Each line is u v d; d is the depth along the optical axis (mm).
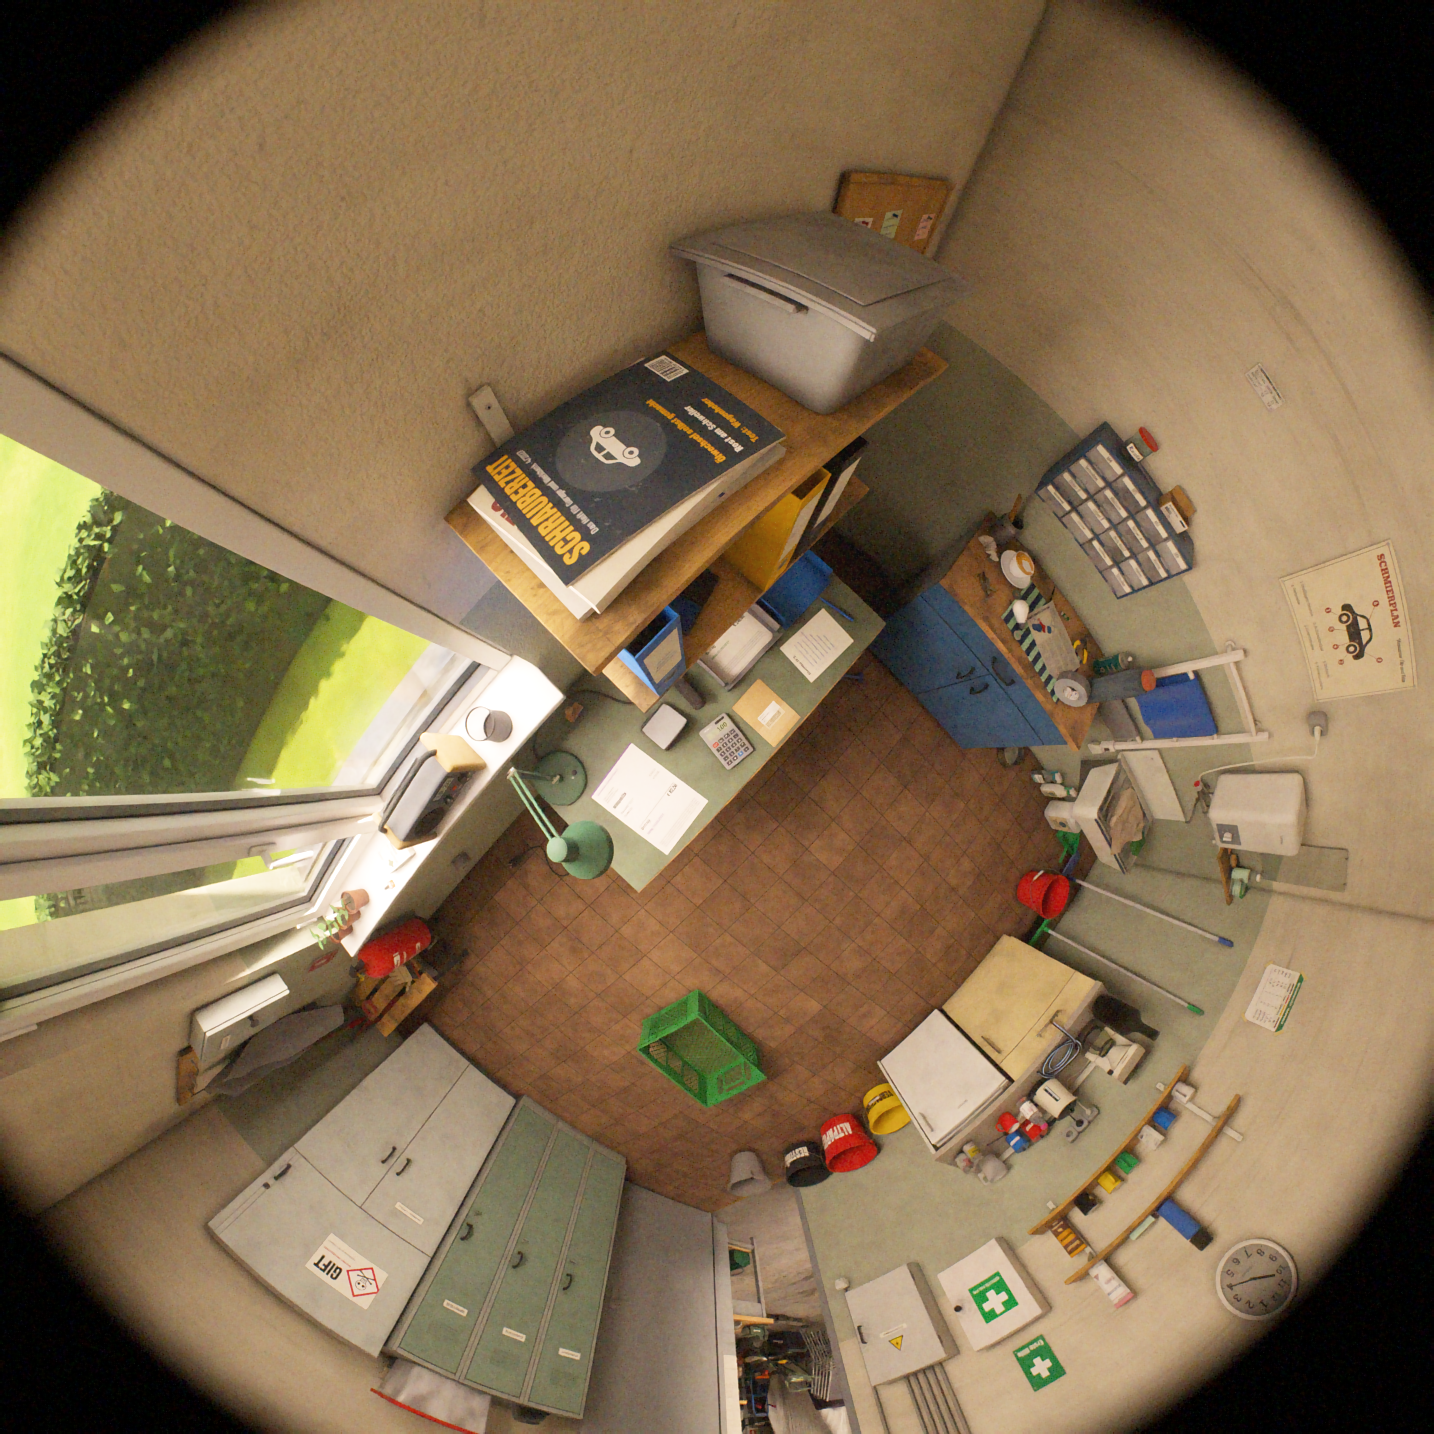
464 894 1863
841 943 1842
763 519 571
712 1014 1795
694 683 1214
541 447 352
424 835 838
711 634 778
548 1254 689
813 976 1822
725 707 1206
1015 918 1834
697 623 781
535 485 346
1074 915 1736
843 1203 1159
